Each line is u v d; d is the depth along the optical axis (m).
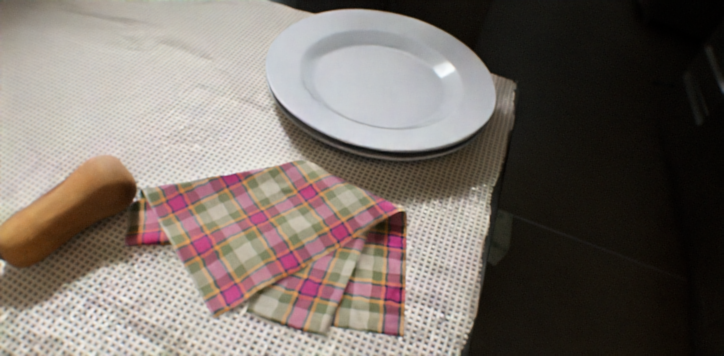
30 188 0.413
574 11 3.019
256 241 0.404
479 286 0.418
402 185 0.489
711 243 1.430
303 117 0.475
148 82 0.543
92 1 0.649
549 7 2.987
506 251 1.551
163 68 0.563
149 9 0.652
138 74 0.548
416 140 0.482
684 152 1.813
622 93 2.386
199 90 0.544
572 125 2.107
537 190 1.777
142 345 0.336
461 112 0.532
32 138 0.455
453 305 0.400
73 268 0.370
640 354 1.351
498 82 0.653
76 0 0.646
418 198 0.481
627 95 2.381
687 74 2.021
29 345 0.318
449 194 0.490
